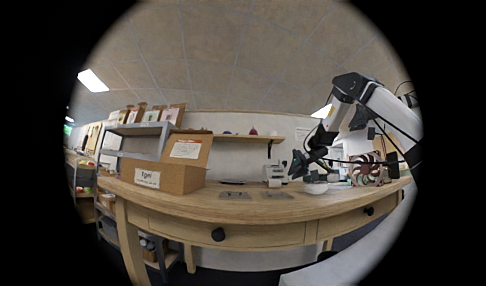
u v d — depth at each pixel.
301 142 0.949
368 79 0.133
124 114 0.803
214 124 0.985
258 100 1.842
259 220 0.179
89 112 1.541
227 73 1.284
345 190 0.287
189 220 0.228
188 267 0.554
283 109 2.049
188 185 0.290
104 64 0.652
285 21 0.604
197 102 1.917
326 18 0.465
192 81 1.393
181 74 1.239
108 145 0.921
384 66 0.589
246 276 0.581
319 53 0.842
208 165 0.891
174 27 0.617
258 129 0.976
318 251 0.676
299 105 1.870
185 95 1.694
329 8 0.368
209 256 0.683
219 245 0.213
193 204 0.191
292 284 0.067
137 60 0.840
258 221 0.179
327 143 0.401
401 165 0.975
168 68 1.101
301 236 0.218
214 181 0.708
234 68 1.199
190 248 0.609
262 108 2.082
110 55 0.593
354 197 0.188
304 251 0.688
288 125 0.990
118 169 0.849
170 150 0.513
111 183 0.184
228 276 0.572
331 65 0.939
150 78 1.196
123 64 0.809
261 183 0.714
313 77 1.196
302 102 1.770
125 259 0.155
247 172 0.880
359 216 0.220
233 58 1.060
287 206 0.203
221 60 1.084
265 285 0.474
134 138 0.948
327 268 0.076
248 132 0.967
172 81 1.341
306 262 0.649
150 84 1.312
